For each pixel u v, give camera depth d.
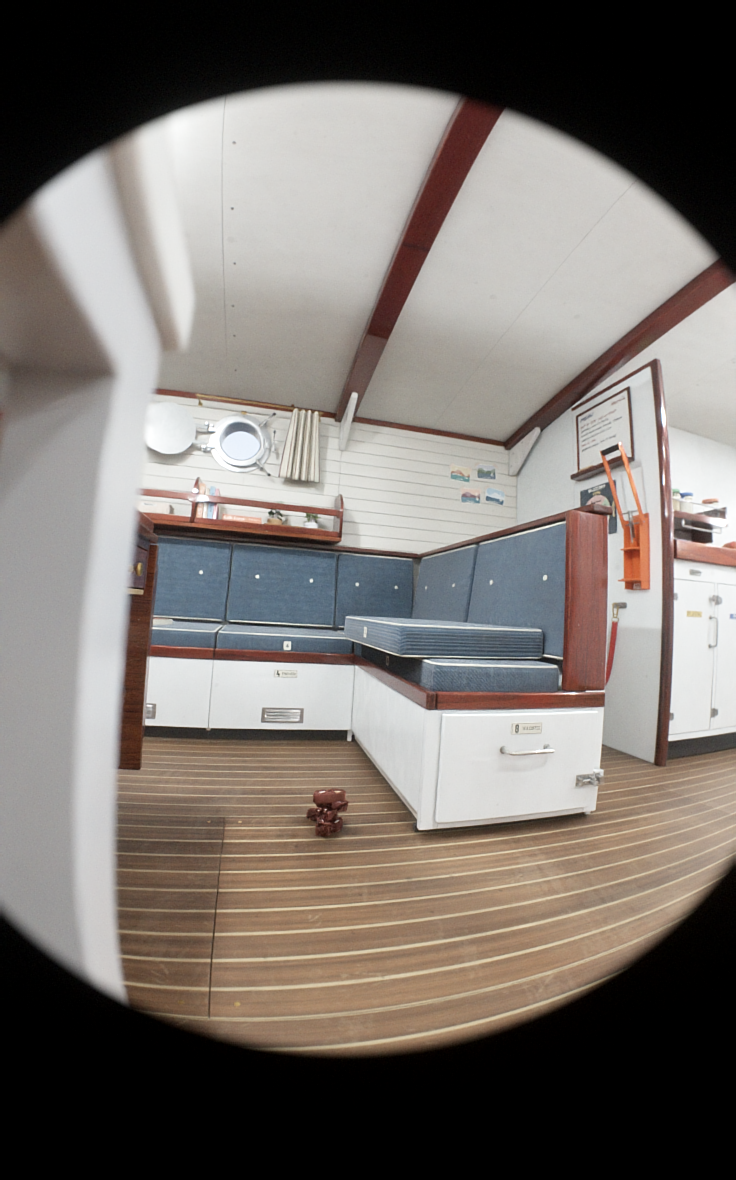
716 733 1.712
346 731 1.867
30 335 0.128
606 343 1.909
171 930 0.654
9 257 0.091
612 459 1.964
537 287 1.637
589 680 1.201
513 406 2.483
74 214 0.095
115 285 0.135
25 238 0.086
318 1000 0.535
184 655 1.717
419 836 1.066
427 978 0.588
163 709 1.688
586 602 1.218
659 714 1.641
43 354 0.141
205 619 2.257
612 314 1.725
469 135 1.016
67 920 0.137
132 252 0.144
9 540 0.145
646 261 1.415
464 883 0.860
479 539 1.891
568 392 2.237
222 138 1.095
